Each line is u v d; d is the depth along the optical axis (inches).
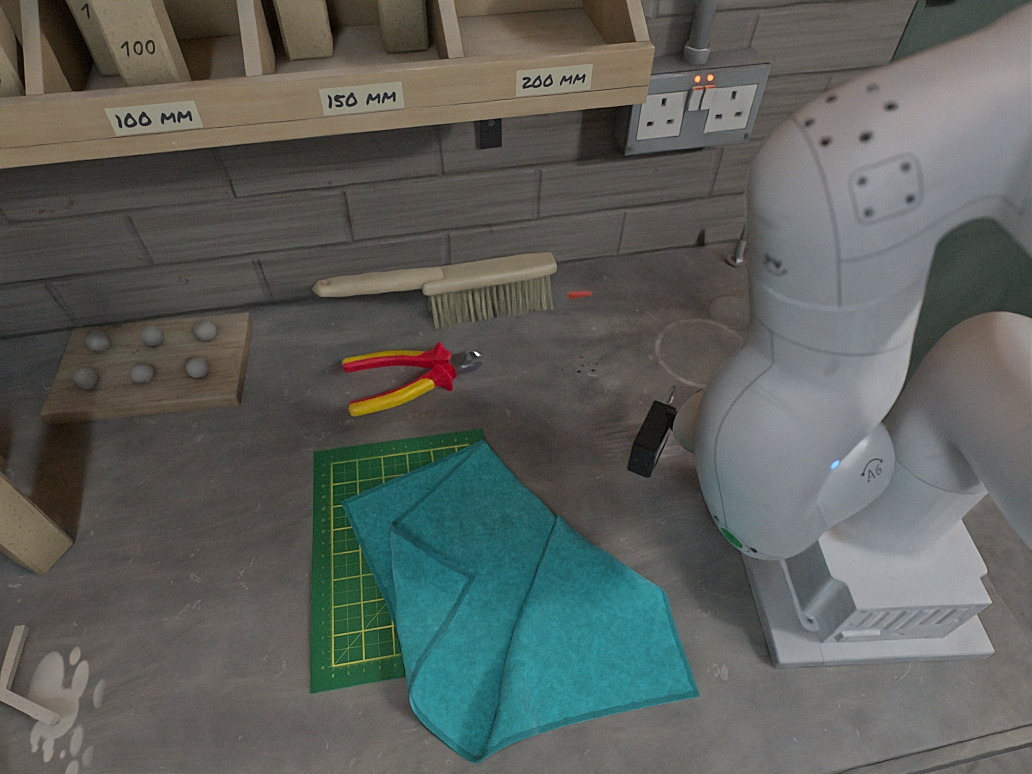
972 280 51.22
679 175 32.62
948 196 10.29
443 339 31.72
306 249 31.42
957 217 10.73
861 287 11.24
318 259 31.98
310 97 19.51
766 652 22.57
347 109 19.98
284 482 26.68
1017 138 9.83
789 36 28.38
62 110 18.41
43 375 30.15
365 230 31.30
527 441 28.01
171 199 28.19
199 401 28.54
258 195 28.86
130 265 30.15
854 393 13.42
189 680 21.89
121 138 19.29
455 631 22.47
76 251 29.09
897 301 11.67
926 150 9.93
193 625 23.04
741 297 33.69
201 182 27.90
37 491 26.35
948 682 22.00
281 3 20.91
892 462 17.14
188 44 23.07
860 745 20.80
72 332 30.88
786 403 13.49
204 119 19.37
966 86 9.86
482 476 26.55
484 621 22.61
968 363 16.02
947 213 10.53
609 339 31.78
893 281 11.22
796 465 13.75
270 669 22.13
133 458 27.36
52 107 18.30
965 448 16.11
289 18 21.27
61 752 20.52
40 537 23.40
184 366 29.59
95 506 25.94
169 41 18.99
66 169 26.37
